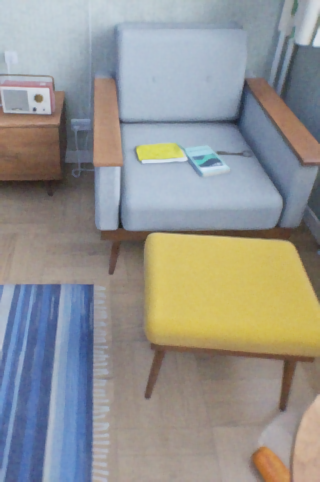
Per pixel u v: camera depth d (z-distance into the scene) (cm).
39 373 125.7
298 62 191.9
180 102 170.7
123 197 135.5
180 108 171.7
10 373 125.7
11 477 102.9
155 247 118.6
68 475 103.3
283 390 112.3
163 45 162.0
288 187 134.2
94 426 113.4
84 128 214.1
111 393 121.0
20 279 157.7
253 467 105.2
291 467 56.4
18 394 120.3
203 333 96.4
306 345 94.9
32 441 109.8
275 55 189.7
